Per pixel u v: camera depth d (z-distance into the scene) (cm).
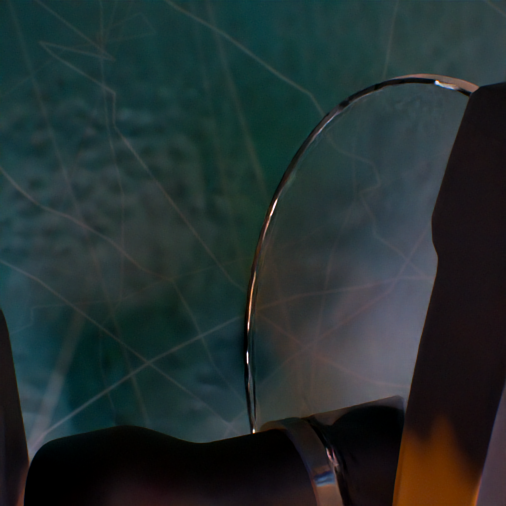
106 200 12.9
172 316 13.6
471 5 12.9
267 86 12.8
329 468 11.9
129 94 12.6
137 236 13.1
